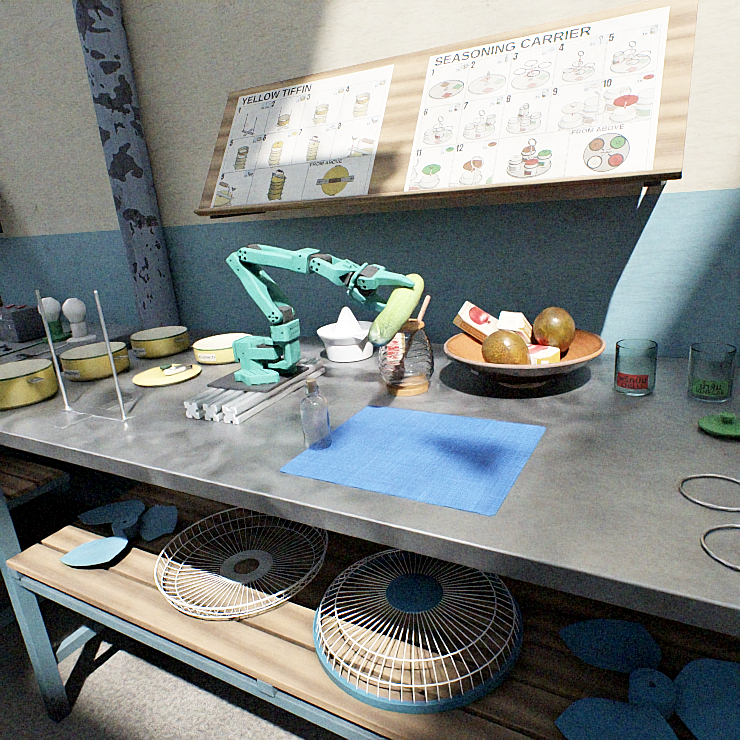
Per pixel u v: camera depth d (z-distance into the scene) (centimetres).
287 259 93.0
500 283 121.0
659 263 105.0
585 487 65.2
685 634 86.4
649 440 75.1
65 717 136.1
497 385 100.2
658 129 86.7
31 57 171.2
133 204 154.1
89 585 110.3
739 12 89.0
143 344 137.7
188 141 151.2
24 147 185.7
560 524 58.8
